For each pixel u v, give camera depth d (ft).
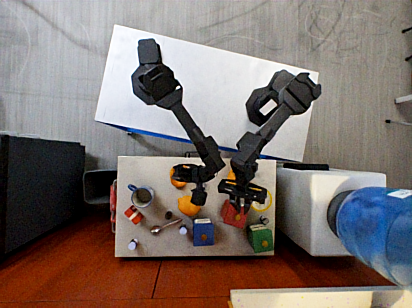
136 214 3.090
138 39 3.742
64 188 4.559
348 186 3.058
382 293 2.628
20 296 2.468
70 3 5.817
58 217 4.374
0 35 5.670
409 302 2.654
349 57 6.427
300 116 3.957
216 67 3.845
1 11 5.678
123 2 5.927
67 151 4.634
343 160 6.379
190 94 3.803
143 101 3.709
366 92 6.458
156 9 5.995
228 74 3.860
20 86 5.696
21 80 5.699
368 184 3.082
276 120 2.346
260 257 3.554
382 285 2.870
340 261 3.498
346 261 3.503
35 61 5.732
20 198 3.361
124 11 5.926
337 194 3.036
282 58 6.265
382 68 6.506
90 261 3.286
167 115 3.768
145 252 3.277
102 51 5.870
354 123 6.418
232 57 3.869
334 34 6.397
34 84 5.724
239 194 2.345
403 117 6.543
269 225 3.432
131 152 5.902
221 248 3.369
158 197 3.301
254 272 3.097
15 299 2.417
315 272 3.147
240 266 3.252
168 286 2.721
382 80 6.502
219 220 3.371
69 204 4.771
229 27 6.151
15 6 5.707
